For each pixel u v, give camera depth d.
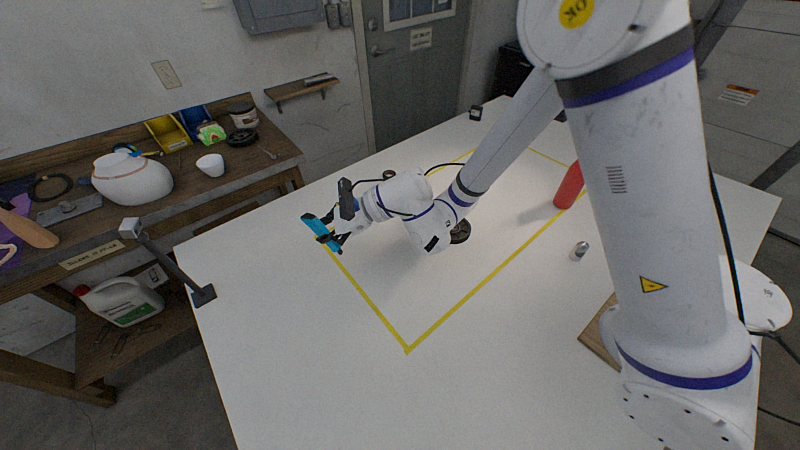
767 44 1.619
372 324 0.790
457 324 0.784
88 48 1.066
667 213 0.319
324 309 0.824
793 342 1.474
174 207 0.991
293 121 1.713
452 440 0.609
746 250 0.928
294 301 0.844
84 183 1.025
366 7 1.604
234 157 1.178
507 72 2.321
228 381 0.700
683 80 0.272
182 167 1.138
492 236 0.997
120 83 1.170
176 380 1.425
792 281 1.714
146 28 1.129
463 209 0.795
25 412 1.346
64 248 0.863
